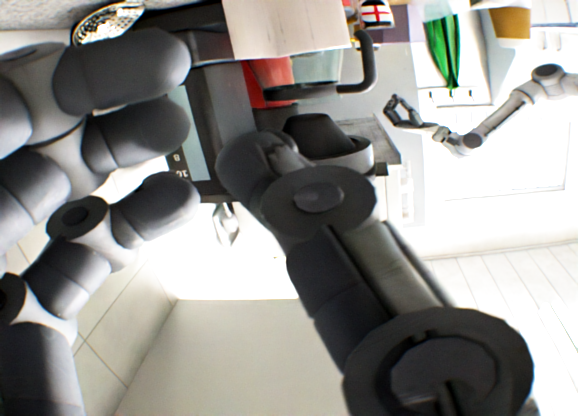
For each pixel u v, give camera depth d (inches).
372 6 19.30
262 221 2.78
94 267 2.79
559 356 64.58
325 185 2.50
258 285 45.80
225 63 21.39
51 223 2.92
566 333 68.52
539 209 103.37
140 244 3.16
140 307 19.92
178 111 2.84
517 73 70.07
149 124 2.69
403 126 39.02
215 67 19.60
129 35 2.00
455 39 79.93
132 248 3.16
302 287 2.20
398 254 2.22
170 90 2.32
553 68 31.56
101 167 2.70
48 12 10.89
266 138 3.13
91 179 2.75
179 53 2.15
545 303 79.02
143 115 2.68
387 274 2.07
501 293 92.38
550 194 100.53
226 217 34.37
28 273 2.48
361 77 48.78
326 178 2.57
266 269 50.71
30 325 2.19
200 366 18.15
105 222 2.87
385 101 50.01
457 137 37.14
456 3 23.42
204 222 31.29
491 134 34.44
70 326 2.67
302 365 17.55
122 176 20.28
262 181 2.76
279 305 22.84
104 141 2.61
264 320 21.57
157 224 3.08
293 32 9.06
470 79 88.23
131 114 2.66
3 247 2.17
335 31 9.43
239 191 2.93
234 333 20.68
